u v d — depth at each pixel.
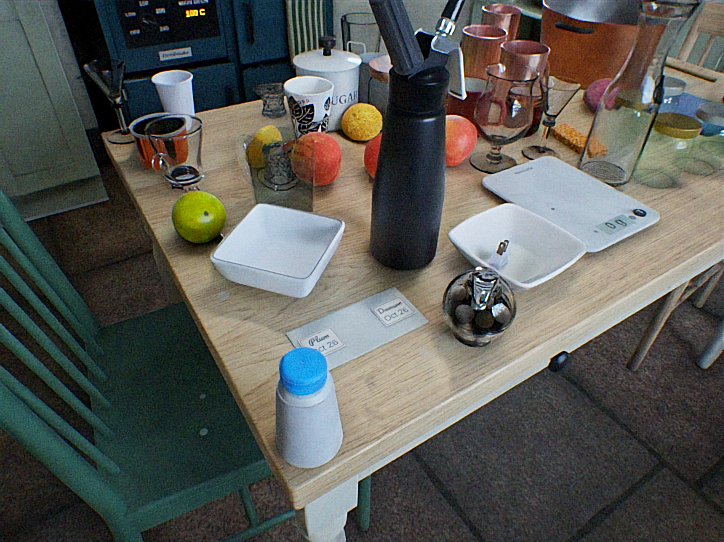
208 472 0.759
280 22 2.201
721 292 1.775
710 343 1.458
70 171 1.932
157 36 1.998
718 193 0.819
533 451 1.292
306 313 0.589
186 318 1.001
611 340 1.590
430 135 0.540
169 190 0.788
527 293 0.624
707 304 1.727
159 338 0.959
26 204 1.973
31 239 0.795
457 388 0.513
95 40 2.168
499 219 0.689
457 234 0.648
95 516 1.144
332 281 0.633
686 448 1.308
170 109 0.904
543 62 0.976
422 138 0.539
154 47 2.018
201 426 0.818
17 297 1.678
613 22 1.283
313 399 0.400
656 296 0.829
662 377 1.483
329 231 0.647
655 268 0.668
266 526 0.937
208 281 0.628
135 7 1.903
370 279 0.638
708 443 1.321
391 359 0.540
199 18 2.045
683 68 1.261
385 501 1.184
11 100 1.710
